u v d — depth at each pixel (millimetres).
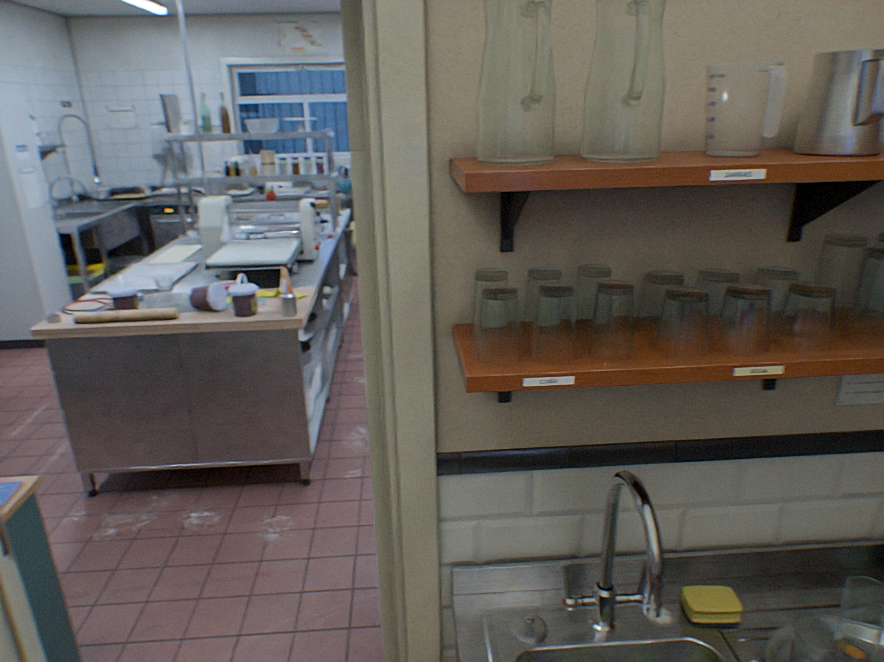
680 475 1198
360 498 3088
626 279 1059
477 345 967
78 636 2312
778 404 1159
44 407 4117
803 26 943
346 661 2183
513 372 867
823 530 1264
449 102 947
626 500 1209
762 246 1055
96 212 6101
